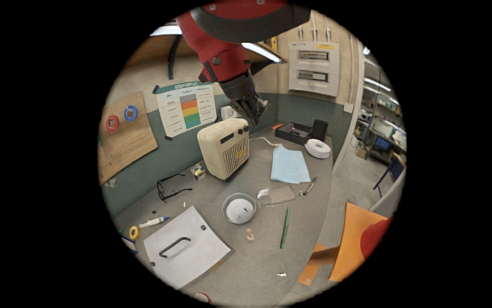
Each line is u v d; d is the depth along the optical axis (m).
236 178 0.442
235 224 0.269
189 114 0.416
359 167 1.520
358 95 0.461
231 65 0.125
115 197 0.152
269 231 0.247
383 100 0.952
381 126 1.297
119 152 0.174
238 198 0.349
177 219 0.197
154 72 0.198
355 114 0.557
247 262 0.169
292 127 0.942
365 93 2.981
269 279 0.123
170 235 0.153
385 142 1.082
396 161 0.499
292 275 0.123
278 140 0.750
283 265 0.154
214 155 0.329
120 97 0.122
